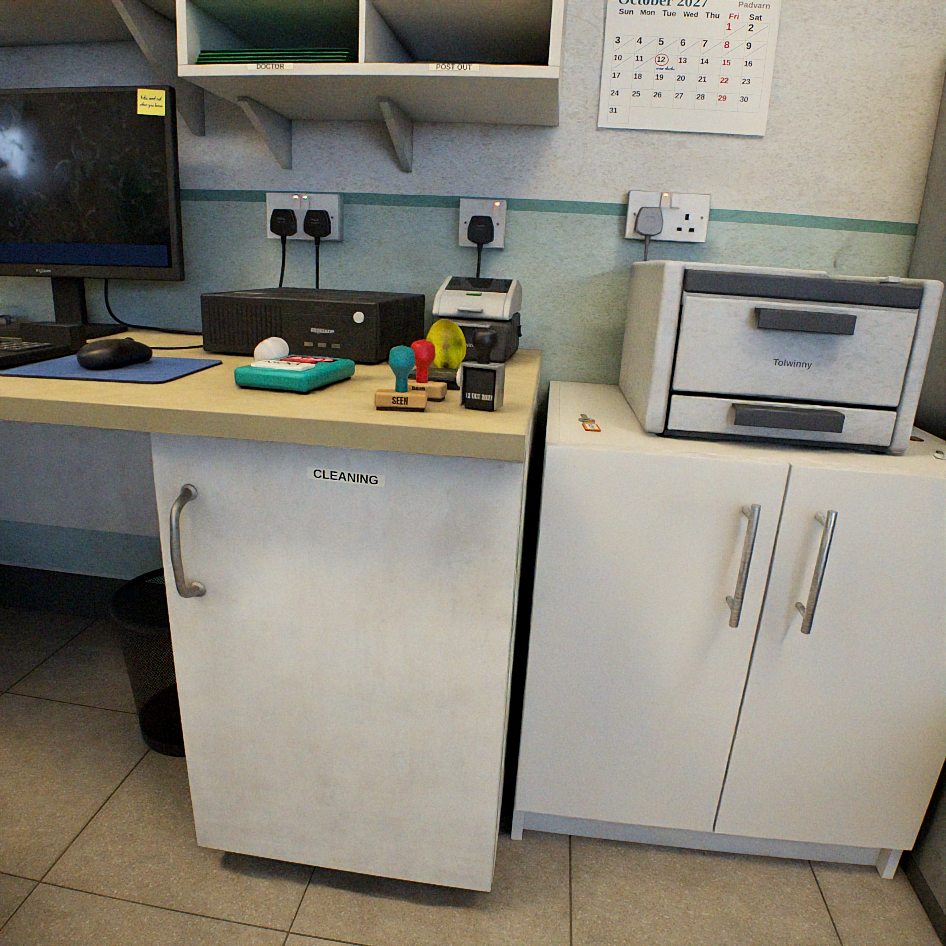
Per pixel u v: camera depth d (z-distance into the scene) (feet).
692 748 3.175
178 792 3.730
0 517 4.999
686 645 3.019
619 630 3.038
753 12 3.655
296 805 2.985
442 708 2.731
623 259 4.158
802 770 3.140
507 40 3.504
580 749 3.252
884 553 2.784
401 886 3.240
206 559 2.662
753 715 3.084
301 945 2.910
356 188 4.226
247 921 3.002
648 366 3.012
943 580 2.785
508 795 3.862
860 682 2.970
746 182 3.941
